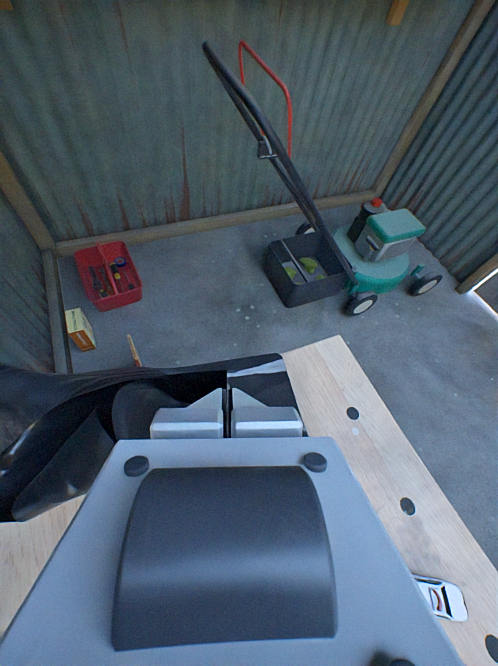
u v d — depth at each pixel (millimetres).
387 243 1452
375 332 1588
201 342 1435
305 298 1552
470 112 1608
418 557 330
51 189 1364
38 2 954
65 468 182
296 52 1303
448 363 1536
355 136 1771
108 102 1189
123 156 1368
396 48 1465
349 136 1751
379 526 59
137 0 1019
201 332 1465
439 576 324
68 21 1002
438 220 1884
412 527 344
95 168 1366
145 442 83
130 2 1013
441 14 1427
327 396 416
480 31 1504
